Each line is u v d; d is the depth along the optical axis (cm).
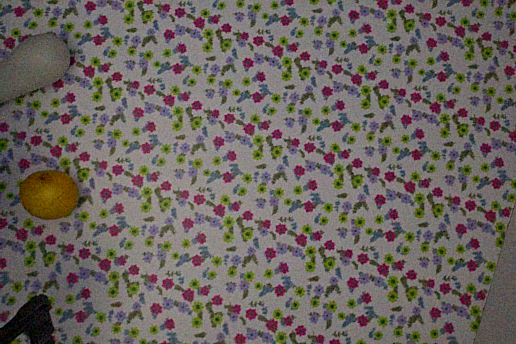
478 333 87.4
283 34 93.0
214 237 88.4
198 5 93.1
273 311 87.3
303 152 90.6
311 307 87.6
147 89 91.0
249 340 86.6
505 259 87.4
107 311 86.4
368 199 90.1
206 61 91.9
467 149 91.7
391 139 91.5
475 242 89.9
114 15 92.3
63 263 87.0
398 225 89.7
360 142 91.2
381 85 92.5
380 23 93.9
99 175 88.9
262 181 89.8
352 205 89.9
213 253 88.1
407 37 93.7
